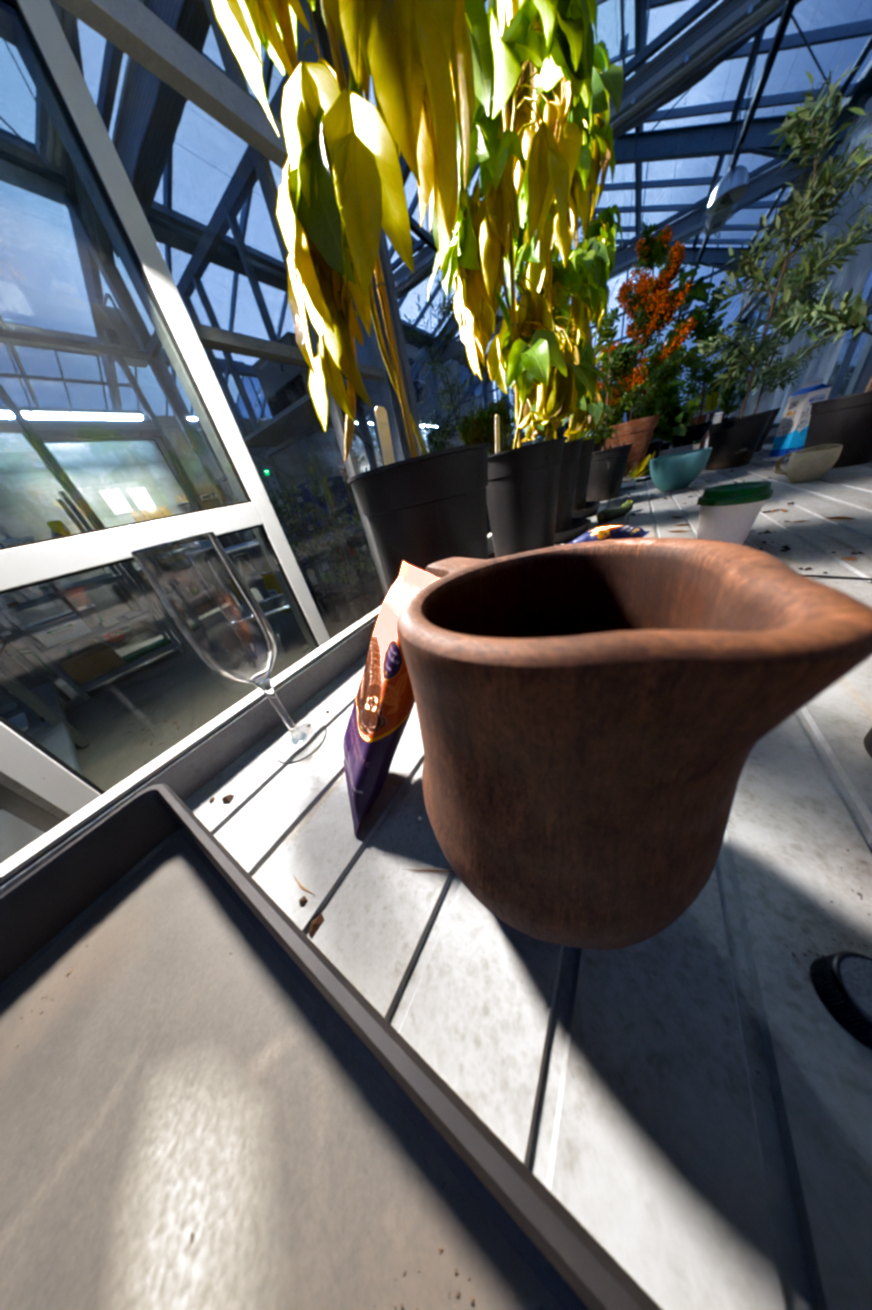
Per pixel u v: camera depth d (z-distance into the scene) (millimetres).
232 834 227
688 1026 110
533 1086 106
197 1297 85
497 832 84
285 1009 135
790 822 156
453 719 75
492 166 303
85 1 605
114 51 1551
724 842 158
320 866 193
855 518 491
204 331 889
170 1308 84
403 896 168
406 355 1617
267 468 5246
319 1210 93
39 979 166
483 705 63
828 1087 93
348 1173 97
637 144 3733
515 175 386
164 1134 112
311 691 374
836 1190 80
